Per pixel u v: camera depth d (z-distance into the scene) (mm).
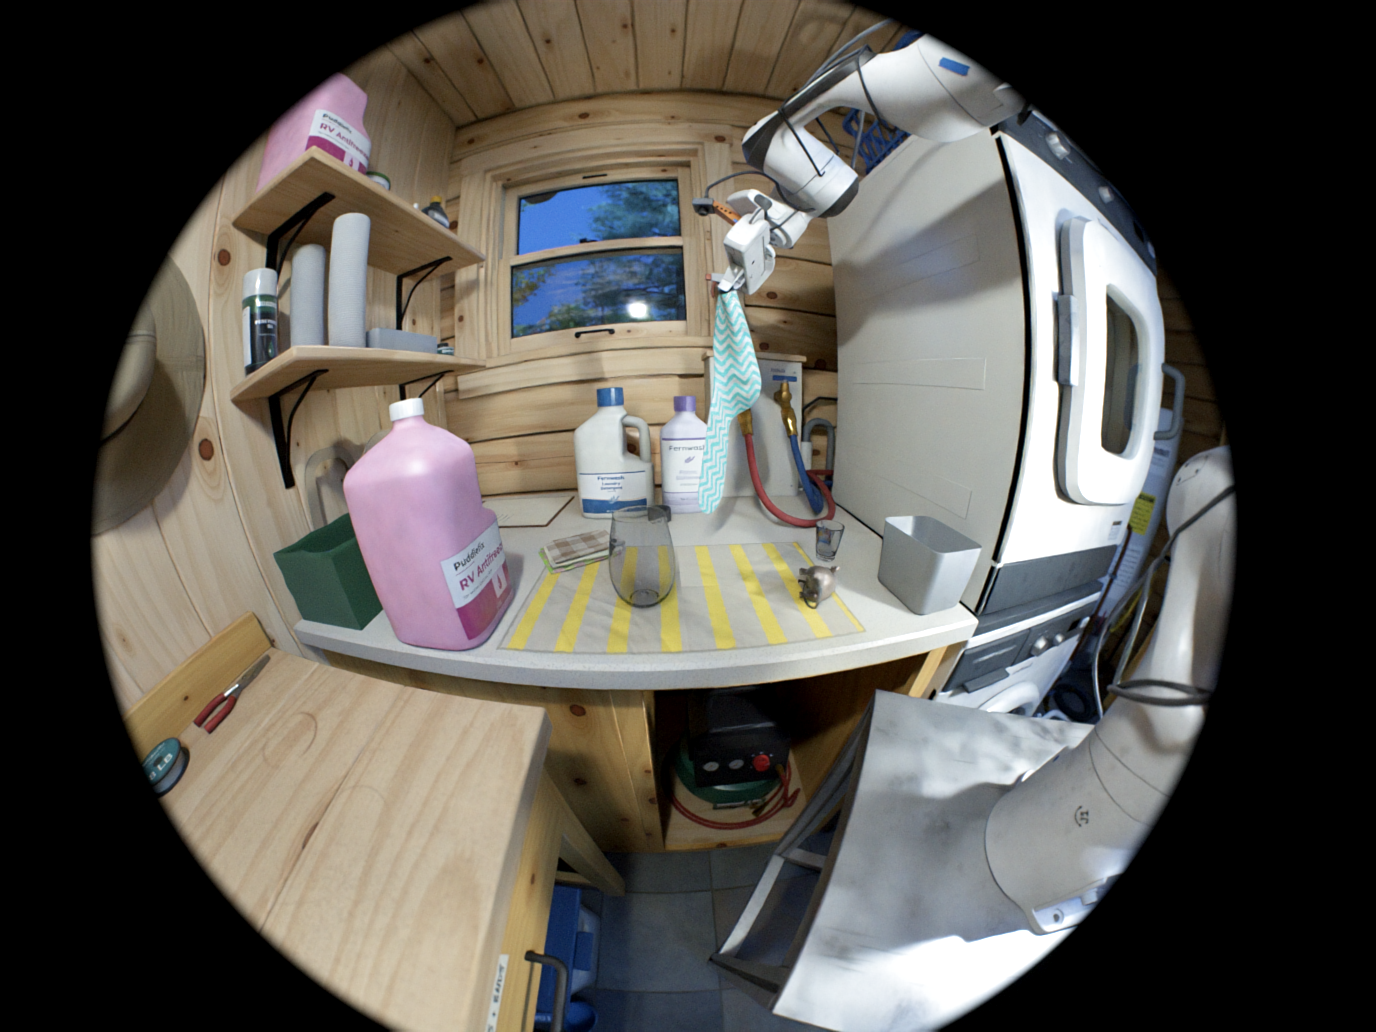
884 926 112
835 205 293
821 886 177
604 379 887
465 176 550
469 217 621
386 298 522
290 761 155
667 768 980
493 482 992
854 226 484
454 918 95
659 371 855
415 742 225
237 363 212
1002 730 245
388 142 284
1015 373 252
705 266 764
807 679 944
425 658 348
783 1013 67
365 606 382
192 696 132
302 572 334
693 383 891
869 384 622
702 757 745
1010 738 230
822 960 101
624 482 724
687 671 346
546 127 514
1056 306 179
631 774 493
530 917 156
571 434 955
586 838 410
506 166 562
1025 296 195
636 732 438
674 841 731
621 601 460
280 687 231
